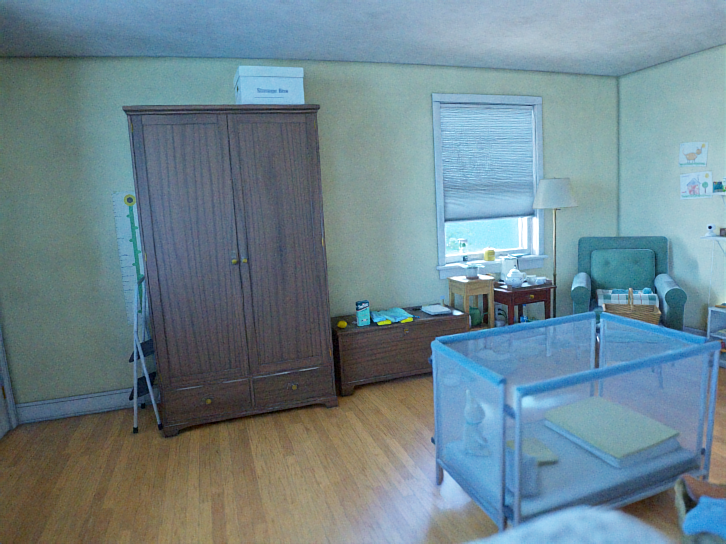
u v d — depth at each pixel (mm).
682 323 3331
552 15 2762
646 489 1818
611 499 1742
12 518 2053
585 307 3620
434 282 3961
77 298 3123
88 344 3177
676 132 3841
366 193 3684
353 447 2595
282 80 2928
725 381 3082
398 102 3681
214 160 2732
